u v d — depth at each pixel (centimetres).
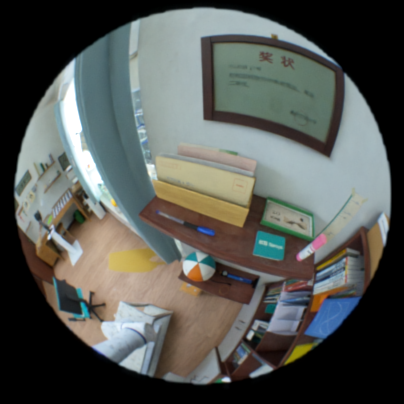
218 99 21.5
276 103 16.8
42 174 80.7
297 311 40.0
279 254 20.8
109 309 87.3
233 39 8.9
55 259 98.7
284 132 19.5
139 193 50.7
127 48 12.1
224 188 25.1
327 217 25.8
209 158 26.9
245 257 23.0
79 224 184.7
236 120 22.8
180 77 20.7
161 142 37.7
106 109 23.7
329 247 31.0
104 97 20.6
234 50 11.4
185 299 118.9
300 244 23.1
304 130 17.1
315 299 24.8
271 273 20.6
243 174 23.7
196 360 48.5
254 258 22.6
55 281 33.9
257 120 20.8
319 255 36.7
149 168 132.9
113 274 130.4
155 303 111.2
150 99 27.8
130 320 49.1
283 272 19.4
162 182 29.9
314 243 16.1
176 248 94.3
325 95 9.1
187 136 32.5
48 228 81.1
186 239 26.3
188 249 97.7
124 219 149.2
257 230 27.2
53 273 76.5
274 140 23.1
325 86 7.6
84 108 17.4
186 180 28.1
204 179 26.0
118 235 178.8
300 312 36.9
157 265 150.4
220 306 111.4
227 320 96.1
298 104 14.3
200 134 30.5
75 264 120.9
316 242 15.6
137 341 23.4
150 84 23.9
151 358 36.4
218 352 51.6
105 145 30.1
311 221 26.5
